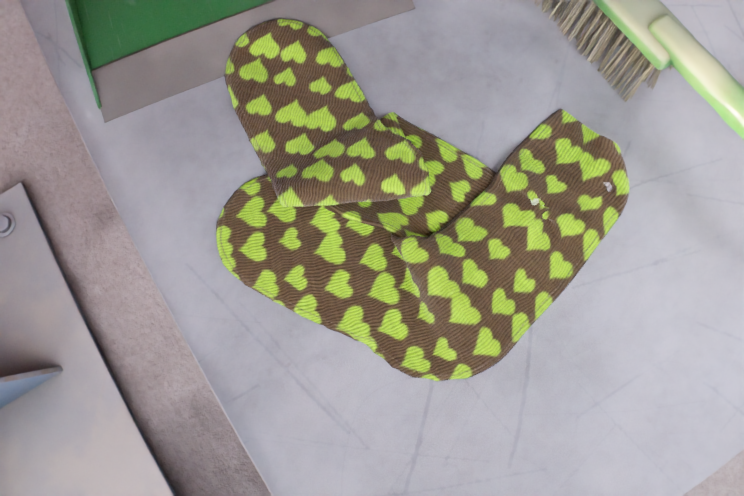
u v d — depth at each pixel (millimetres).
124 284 764
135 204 548
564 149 543
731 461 689
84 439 707
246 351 514
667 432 487
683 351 503
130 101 572
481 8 586
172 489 698
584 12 582
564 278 517
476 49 575
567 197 529
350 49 579
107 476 696
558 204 527
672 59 501
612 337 508
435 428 495
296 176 531
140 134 565
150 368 738
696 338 505
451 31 581
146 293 760
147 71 576
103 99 572
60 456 703
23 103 832
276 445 495
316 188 522
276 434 497
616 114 556
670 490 476
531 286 515
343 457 492
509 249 518
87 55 580
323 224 535
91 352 732
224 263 530
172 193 550
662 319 510
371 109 560
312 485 487
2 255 766
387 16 586
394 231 515
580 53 572
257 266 528
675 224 529
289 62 572
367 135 538
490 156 549
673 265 520
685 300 513
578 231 521
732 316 508
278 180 535
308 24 584
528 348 508
